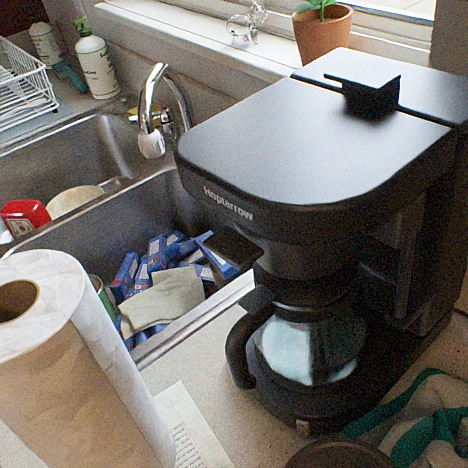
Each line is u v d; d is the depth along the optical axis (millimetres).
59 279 361
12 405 342
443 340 602
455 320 621
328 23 673
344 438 385
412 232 403
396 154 353
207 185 373
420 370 575
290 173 353
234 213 365
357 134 380
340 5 723
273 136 395
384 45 715
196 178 380
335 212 322
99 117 1213
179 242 1035
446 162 379
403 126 380
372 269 553
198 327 663
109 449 417
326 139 381
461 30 521
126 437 428
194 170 378
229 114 433
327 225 330
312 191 333
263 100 445
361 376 532
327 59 495
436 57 561
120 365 402
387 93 410
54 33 1540
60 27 1535
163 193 1000
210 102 1006
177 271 921
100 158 1270
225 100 956
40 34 1424
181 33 963
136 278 942
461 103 395
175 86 878
